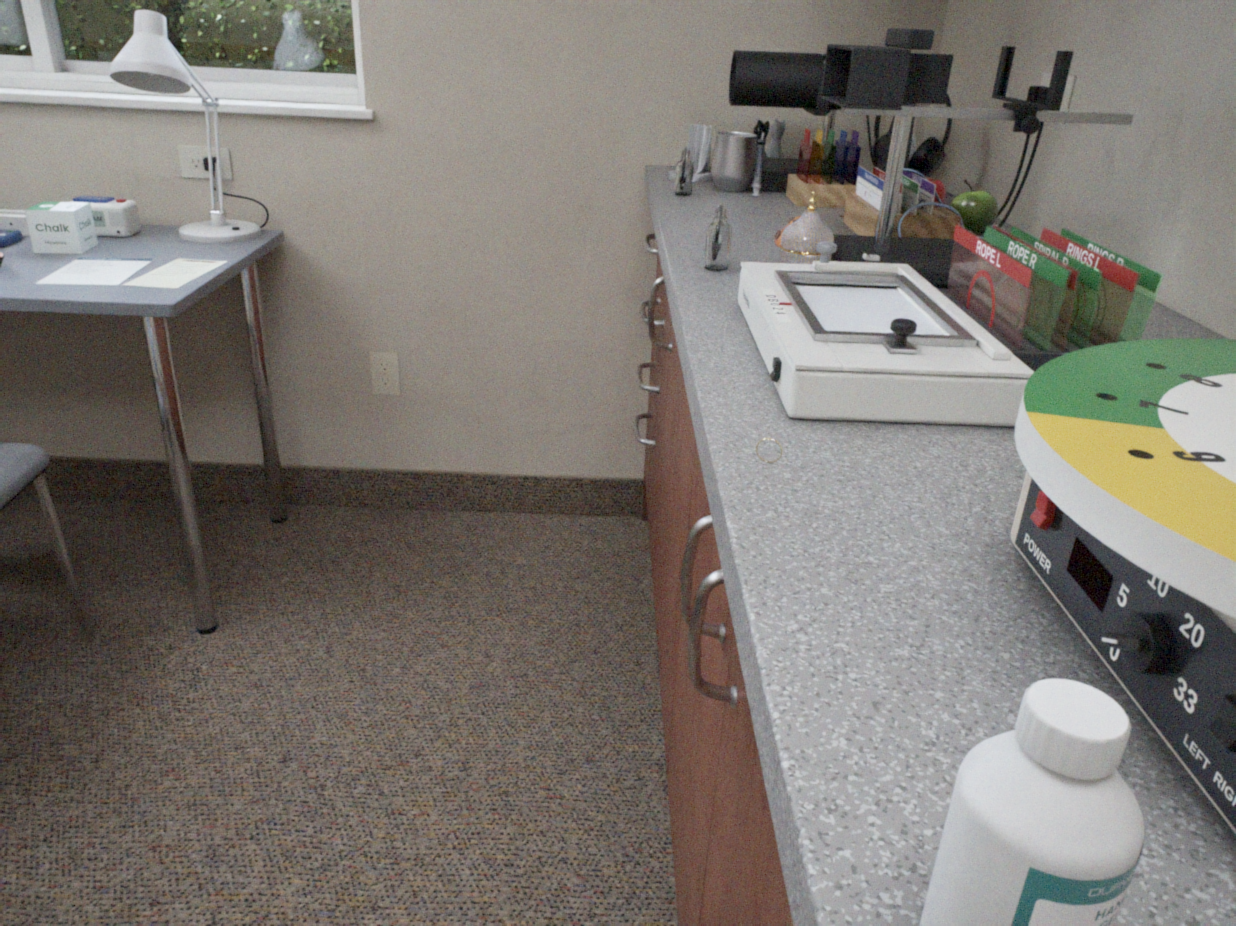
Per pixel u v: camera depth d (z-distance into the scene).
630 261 2.250
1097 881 0.286
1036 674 0.498
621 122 2.117
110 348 2.346
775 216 1.637
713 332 1.017
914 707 0.469
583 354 2.350
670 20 2.028
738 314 1.083
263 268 2.260
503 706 1.824
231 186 2.178
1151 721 0.450
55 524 1.807
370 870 1.469
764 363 0.932
